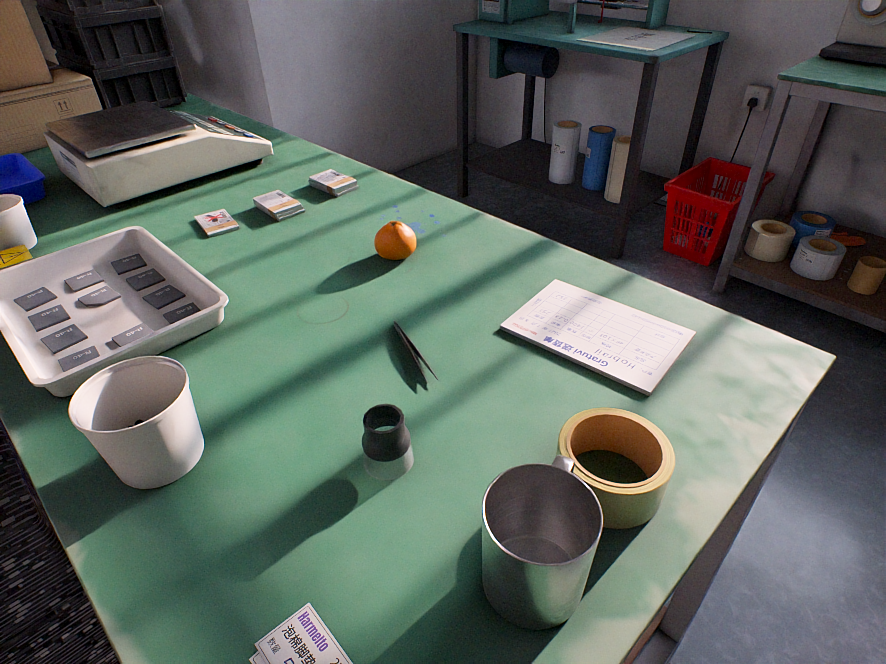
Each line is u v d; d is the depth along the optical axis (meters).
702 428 0.551
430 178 3.080
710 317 0.694
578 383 0.606
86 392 0.496
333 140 2.790
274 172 1.097
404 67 2.903
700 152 2.565
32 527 0.758
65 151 0.981
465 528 0.470
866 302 1.838
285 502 0.495
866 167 2.139
